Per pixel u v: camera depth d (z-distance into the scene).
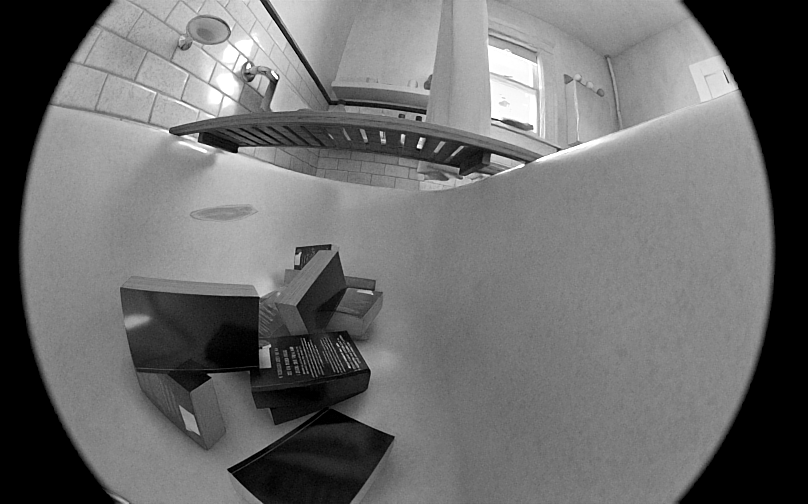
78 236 0.082
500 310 0.297
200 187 0.380
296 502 0.094
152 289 0.136
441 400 0.328
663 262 0.072
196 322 0.173
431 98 0.766
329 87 1.180
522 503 0.085
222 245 0.487
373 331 0.569
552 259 0.208
